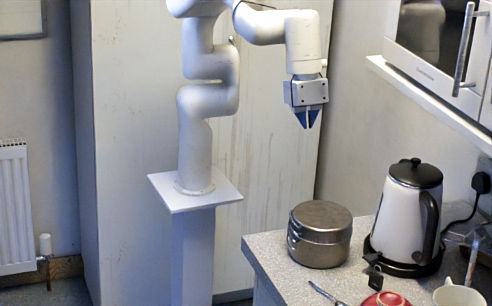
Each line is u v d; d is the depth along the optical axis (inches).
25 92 108.38
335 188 109.54
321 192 114.04
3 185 108.39
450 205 78.86
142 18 92.64
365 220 75.25
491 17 51.19
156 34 94.17
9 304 116.50
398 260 66.77
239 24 67.21
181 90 83.30
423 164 67.25
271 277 65.92
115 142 98.45
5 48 104.69
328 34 102.91
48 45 106.68
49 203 117.21
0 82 106.46
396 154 93.01
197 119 83.62
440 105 57.89
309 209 68.64
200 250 91.14
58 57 107.93
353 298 63.93
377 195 98.45
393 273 66.89
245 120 104.02
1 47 104.43
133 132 98.76
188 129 84.20
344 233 66.58
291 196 112.39
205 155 85.97
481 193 73.75
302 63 64.31
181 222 89.07
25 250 114.11
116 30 92.11
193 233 89.65
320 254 66.65
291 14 63.94
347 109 103.52
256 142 106.17
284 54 101.81
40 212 117.31
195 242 90.33
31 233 113.09
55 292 119.88
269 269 66.96
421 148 87.74
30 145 112.06
